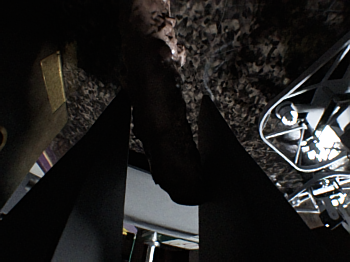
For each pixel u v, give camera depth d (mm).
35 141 80
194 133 107
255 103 82
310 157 106
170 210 195
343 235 876
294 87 57
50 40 64
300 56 60
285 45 59
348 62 56
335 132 58
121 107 50
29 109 67
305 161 110
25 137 70
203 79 77
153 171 53
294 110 71
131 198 185
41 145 88
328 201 111
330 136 67
